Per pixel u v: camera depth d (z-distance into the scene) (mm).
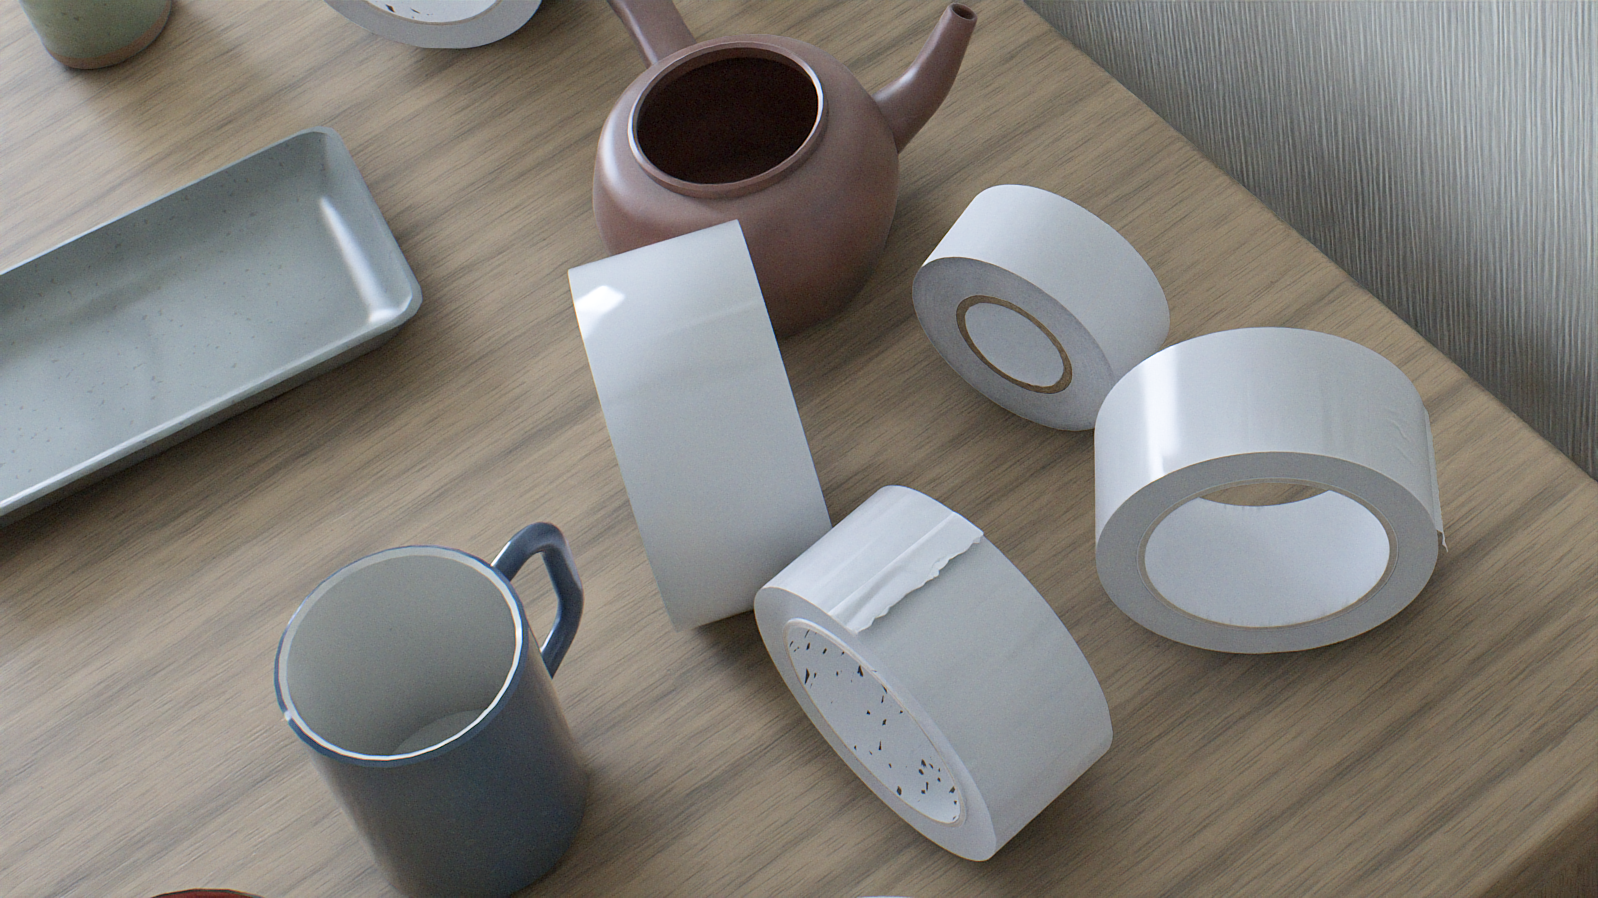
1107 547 975
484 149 1201
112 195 1195
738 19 1243
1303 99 1213
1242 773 987
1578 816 970
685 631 1037
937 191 1172
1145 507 961
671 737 1007
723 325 974
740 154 1184
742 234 1005
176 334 1134
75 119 1226
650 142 1163
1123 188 1168
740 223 1081
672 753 1003
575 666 1029
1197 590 1010
